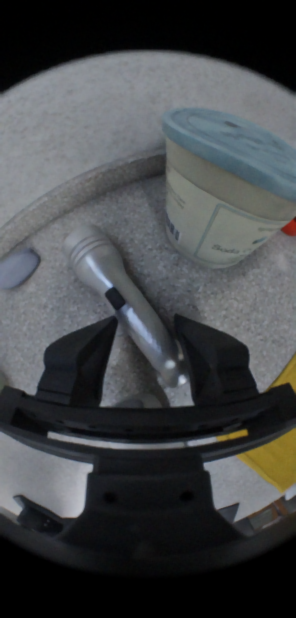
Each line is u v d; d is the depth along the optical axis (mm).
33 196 136
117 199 176
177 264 164
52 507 128
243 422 69
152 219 170
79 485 139
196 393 99
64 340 83
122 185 176
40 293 168
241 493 125
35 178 114
